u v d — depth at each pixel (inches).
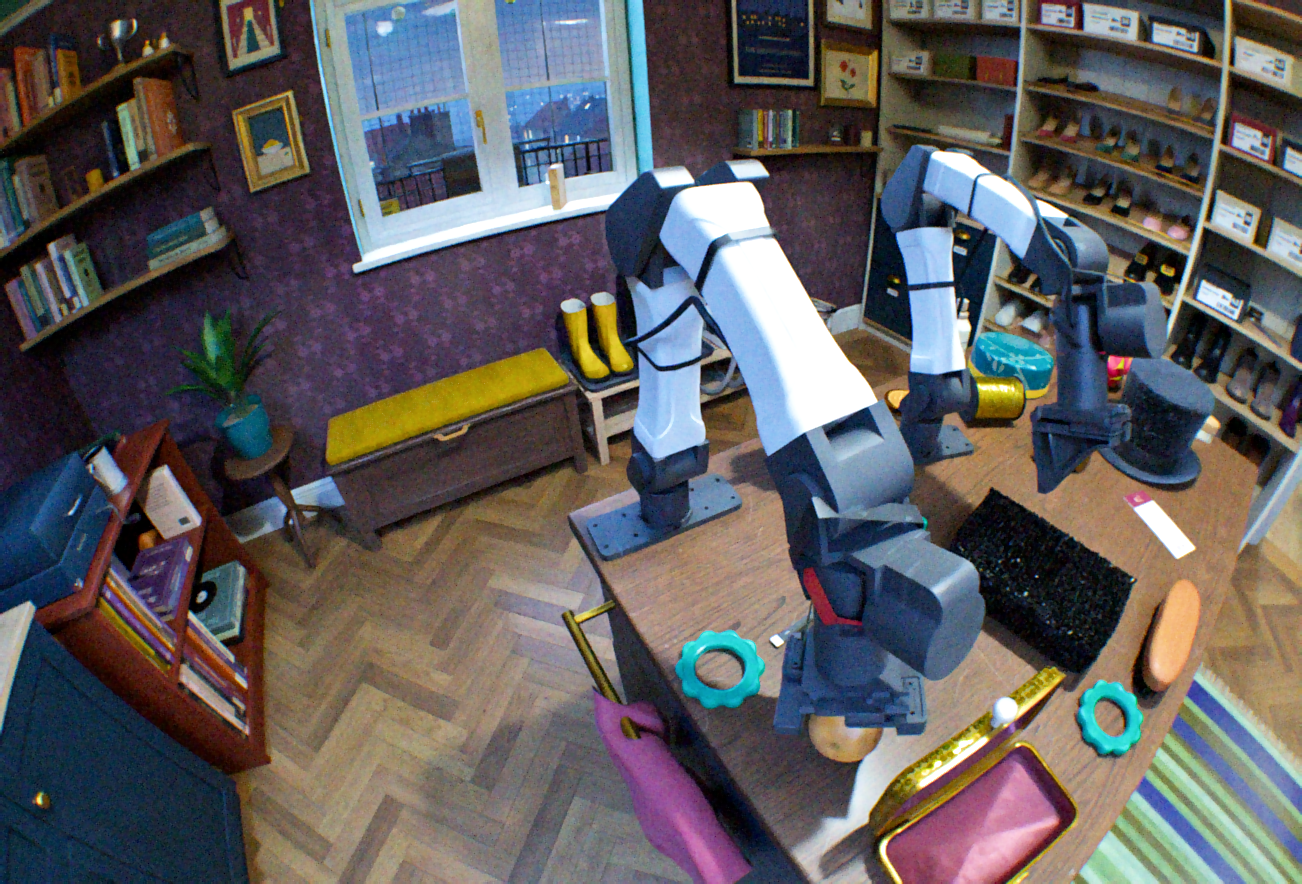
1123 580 17.38
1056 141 63.49
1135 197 60.80
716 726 17.61
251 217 52.98
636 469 22.90
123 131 32.92
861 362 108.67
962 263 89.38
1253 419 44.90
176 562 43.47
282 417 68.79
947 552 10.55
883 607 10.89
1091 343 15.53
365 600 64.47
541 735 49.71
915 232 23.48
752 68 75.43
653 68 69.05
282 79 45.86
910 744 16.00
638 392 94.56
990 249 82.19
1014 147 69.02
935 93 88.51
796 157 89.79
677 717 23.86
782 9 70.99
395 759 46.46
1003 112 77.10
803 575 13.57
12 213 26.78
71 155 32.84
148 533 47.09
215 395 53.59
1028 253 16.99
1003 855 11.68
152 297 49.44
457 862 37.88
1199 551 19.90
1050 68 63.29
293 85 47.09
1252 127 31.25
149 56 29.98
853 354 111.68
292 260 59.03
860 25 78.60
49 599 23.67
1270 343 40.00
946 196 20.87
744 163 13.51
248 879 31.52
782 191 92.56
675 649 20.48
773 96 80.58
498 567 69.21
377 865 36.45
